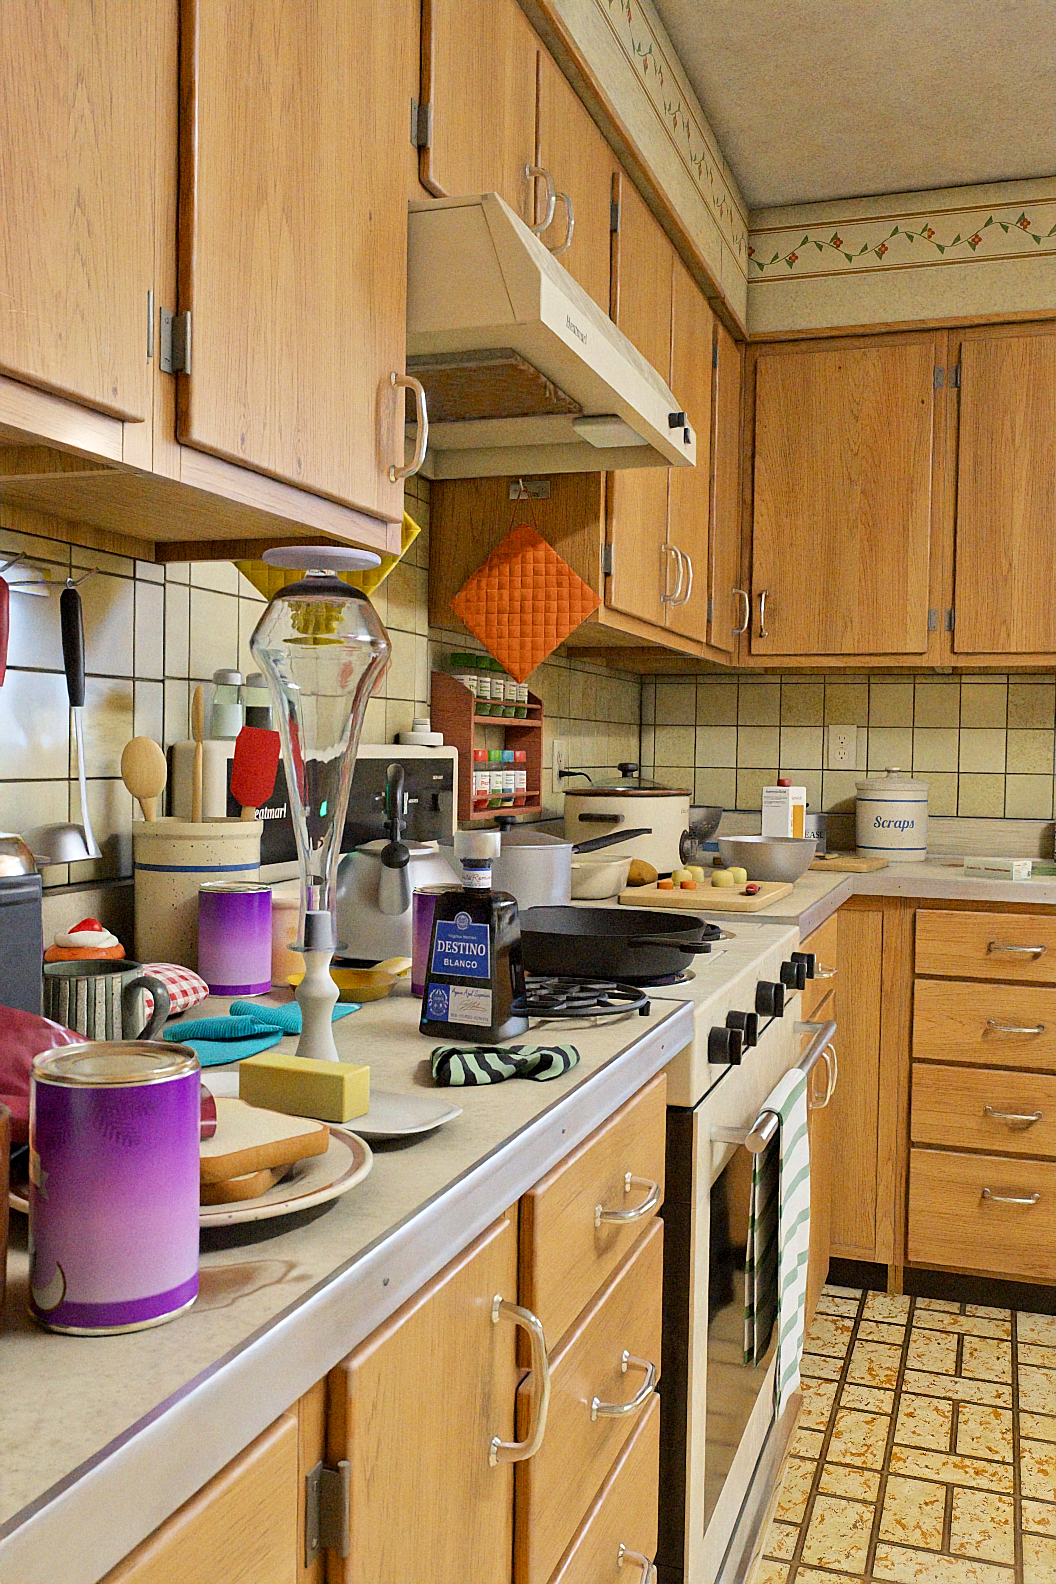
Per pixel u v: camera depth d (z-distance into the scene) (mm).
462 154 1579
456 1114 896
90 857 1334
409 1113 924
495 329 1614
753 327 3229
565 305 1507
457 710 2307
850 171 3009
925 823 3289
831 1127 2786
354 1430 713
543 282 1435
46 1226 587
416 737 2160
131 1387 537
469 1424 871
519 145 1759
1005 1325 2829
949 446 3117
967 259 3071
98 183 955
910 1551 2019
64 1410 518
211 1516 582
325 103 1265
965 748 3403
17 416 907
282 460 1207
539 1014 1230
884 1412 2445
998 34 2429
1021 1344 2738
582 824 2684
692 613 2798
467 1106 968
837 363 3178
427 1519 809
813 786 3526
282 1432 641
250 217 1146
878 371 3148
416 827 2124
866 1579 1949
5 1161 571
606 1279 1212
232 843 1441
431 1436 812
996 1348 2718
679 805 2722
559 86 1905
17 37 875
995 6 2339
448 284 1467
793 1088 1626
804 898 2404
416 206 1476
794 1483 2202
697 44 2480
